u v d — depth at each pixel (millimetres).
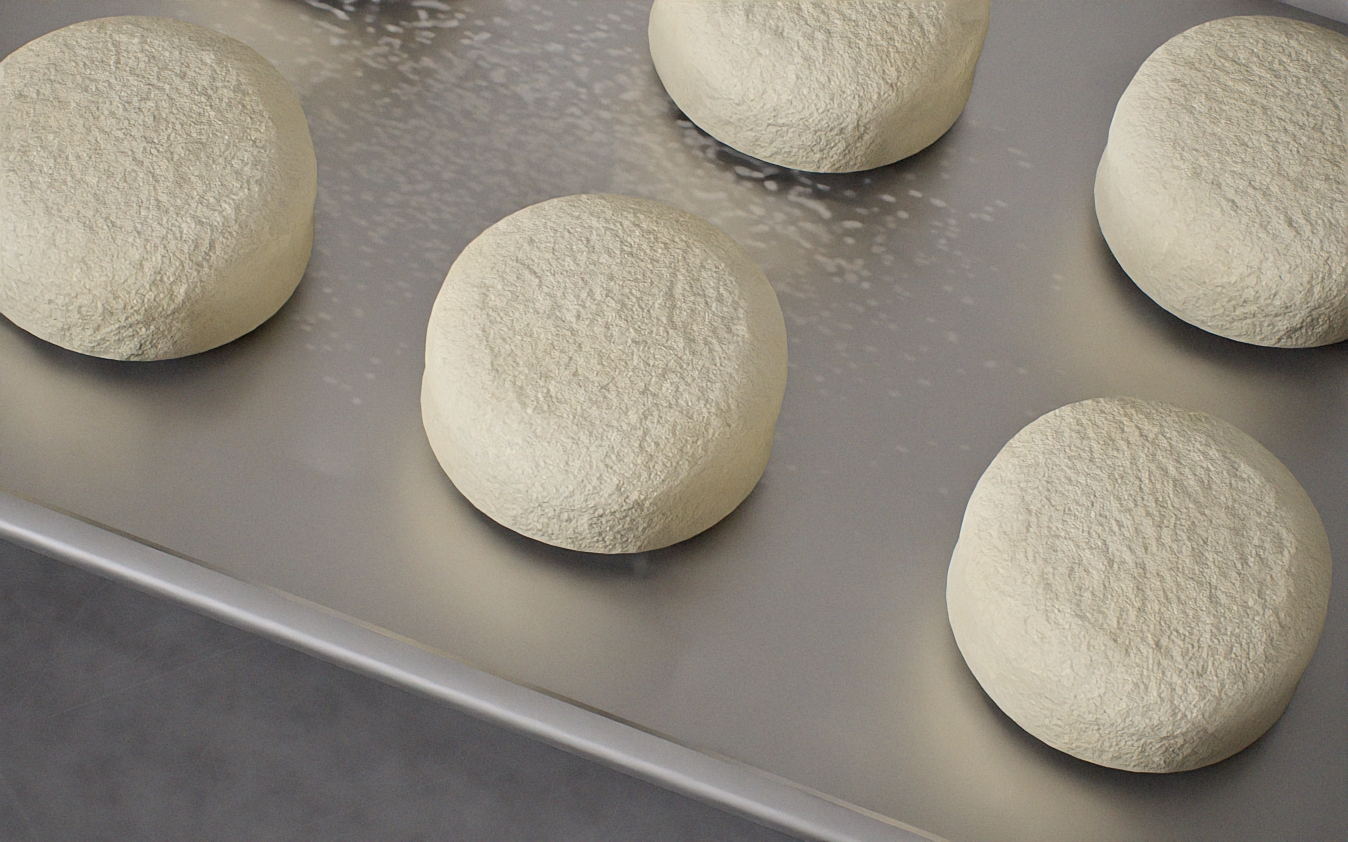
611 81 657
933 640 593
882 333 630
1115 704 563
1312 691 595
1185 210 619
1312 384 633
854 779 576
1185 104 630
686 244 600
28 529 570
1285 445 625
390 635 582
